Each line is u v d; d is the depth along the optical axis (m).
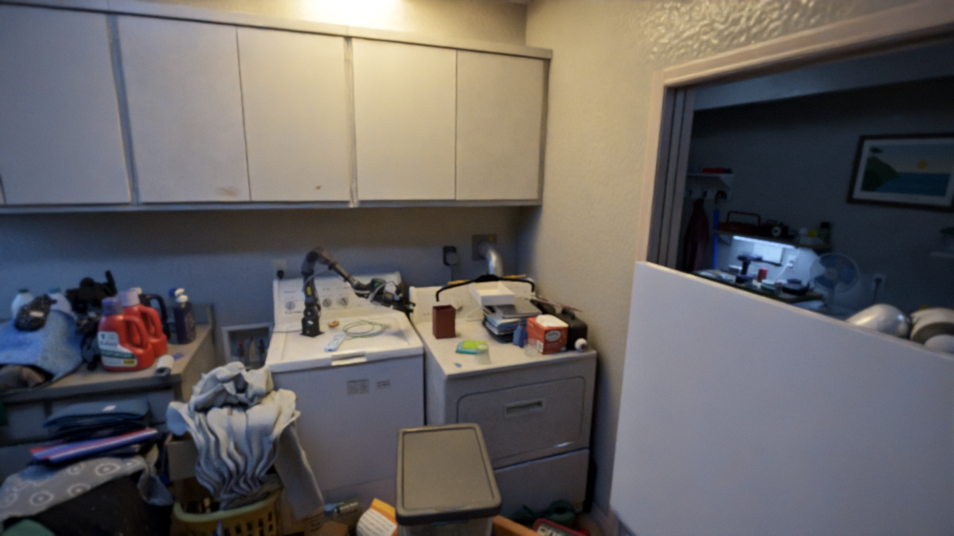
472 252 2.798
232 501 1.537
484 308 2.307
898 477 0.573
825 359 0.656
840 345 0.635
